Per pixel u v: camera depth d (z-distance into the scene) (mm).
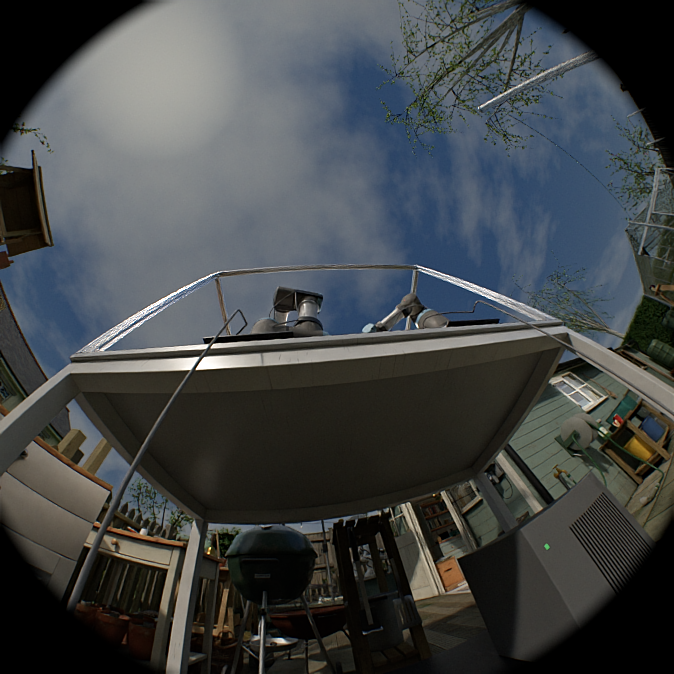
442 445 613
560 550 159
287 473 540
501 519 568
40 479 240
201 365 298
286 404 408
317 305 712
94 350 312
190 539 511
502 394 547
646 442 709
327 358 323
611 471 909
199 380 296
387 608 485
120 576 563
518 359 484
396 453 575
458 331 394
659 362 2387
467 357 365
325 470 558
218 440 435
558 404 1817
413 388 446
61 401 216
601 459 1050
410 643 585
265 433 442
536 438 1469
